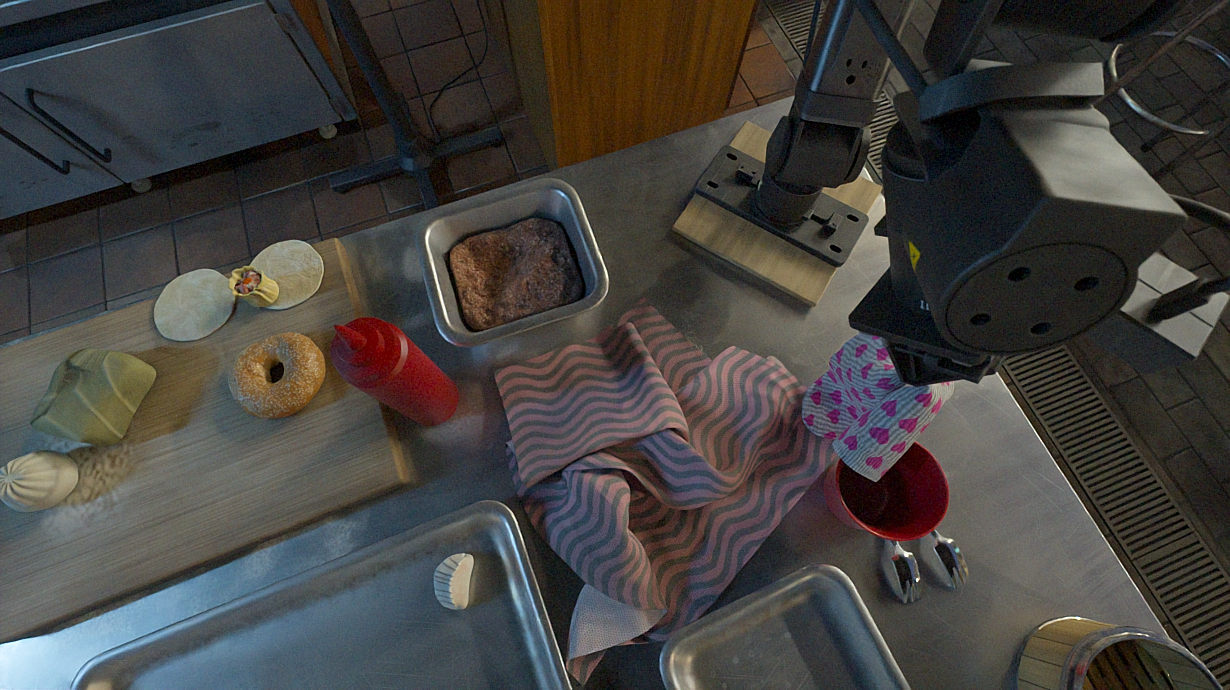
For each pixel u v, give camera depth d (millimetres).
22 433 511
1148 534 1293
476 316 534
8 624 457
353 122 1697
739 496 511
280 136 1542
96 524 484
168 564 472
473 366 557
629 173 637
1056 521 505
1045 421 1385
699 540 494
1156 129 1682
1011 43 1802
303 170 1637
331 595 484
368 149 1664
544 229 573
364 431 511
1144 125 1687
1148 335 228
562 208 565
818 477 519
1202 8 1850
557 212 575
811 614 479
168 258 1538
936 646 471
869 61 413
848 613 467
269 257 571
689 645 463
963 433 533
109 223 1577
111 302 1493
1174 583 1248
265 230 1568
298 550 498
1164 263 238
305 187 1617
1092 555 495
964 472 520
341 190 1594
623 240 606
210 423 514
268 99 1428
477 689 460
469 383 551
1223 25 1824
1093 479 1326
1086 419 1380
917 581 479
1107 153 182
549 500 510
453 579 467
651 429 488
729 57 1396
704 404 524
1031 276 183
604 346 559
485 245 567
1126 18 186
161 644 457
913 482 464
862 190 617
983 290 190
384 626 476
